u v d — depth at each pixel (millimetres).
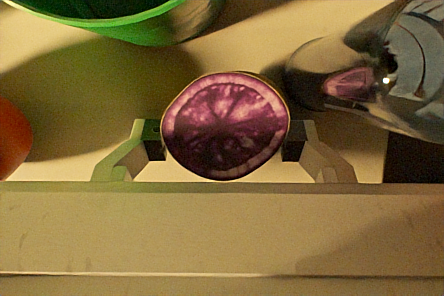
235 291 102
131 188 124
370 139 187
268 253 107
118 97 181
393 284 103
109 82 179
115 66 177
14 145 151
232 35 173
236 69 178
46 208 118
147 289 102
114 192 122
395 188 124
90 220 115
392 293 101
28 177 192
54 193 122
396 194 122
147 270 103
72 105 182
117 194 122
